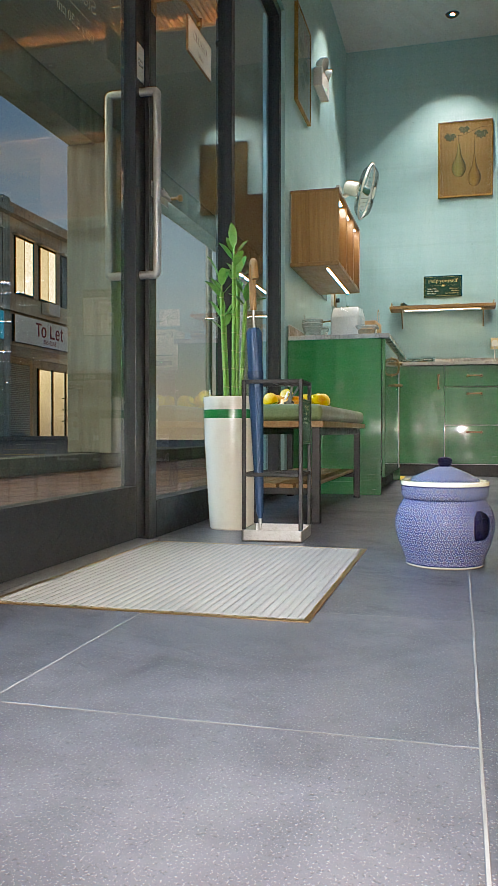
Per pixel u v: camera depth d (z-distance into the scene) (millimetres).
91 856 647
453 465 6106
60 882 610
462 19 6098
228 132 3412
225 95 3414
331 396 4349
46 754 851
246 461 2759
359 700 1023
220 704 1007
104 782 784
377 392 4286
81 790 766
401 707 997
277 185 4304
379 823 702
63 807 732
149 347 2518
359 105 6620
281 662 1190
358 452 4136
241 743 882
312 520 2975
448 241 6452
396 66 6540
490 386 6364
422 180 6498
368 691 1058
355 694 1046
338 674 1132
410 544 2012
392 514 3303
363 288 6629
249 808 730
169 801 744
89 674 1131
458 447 6032
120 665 1174
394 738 896
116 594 1669
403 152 6534
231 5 3403
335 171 6098
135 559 2123
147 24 2504
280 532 2480
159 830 690
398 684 1087
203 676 1122
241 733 911
